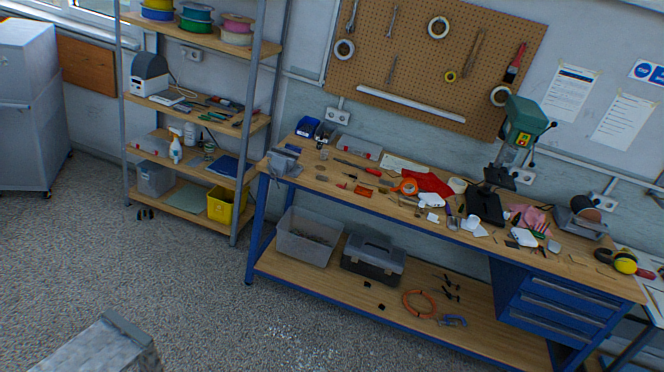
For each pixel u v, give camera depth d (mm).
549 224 2176
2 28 2343
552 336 2022
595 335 1949
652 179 2188
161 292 2277
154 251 2536
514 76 2103
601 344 2359
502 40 2068
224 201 2875
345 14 2226
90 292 2165
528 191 2418
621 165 2201
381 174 2187
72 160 3167
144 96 2422
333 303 2341
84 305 2088
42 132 2531
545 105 2171
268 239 2645
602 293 1835
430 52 2194
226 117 2462
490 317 2462
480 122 2290
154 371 1226
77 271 2263
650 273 2101
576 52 2017
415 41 2189
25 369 1740
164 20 2248
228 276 2501
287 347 2159
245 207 2964
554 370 2225
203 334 2109
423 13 2114
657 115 2040
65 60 2888
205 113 2443
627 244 2394
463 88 2231
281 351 2129
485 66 2148
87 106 3075
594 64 2018
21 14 2786
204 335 2105
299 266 2470
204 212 2804
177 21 2336
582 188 2319
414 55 2224
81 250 2402
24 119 2379
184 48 2571
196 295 2317
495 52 2103
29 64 2277
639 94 2021
